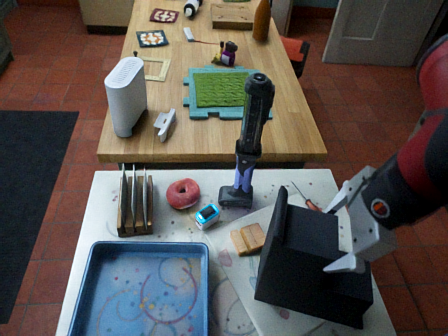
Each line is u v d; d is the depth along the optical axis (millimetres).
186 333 645
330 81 2917
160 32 1444
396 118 2620
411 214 389
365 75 3034
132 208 737
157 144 971
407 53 3094
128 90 887
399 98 2819
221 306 689
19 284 1516
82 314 652
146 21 1505
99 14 2993
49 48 2922
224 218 838
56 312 1449
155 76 1202
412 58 3132
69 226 1742
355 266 479
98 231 785
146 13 1562
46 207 1807
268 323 672
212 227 818
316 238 563
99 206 833
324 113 2590
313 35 3511
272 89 632
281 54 1396
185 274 725
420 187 390
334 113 2601
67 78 2638
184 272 728
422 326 1532
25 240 1663
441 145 358
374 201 416
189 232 803
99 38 3110
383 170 435
